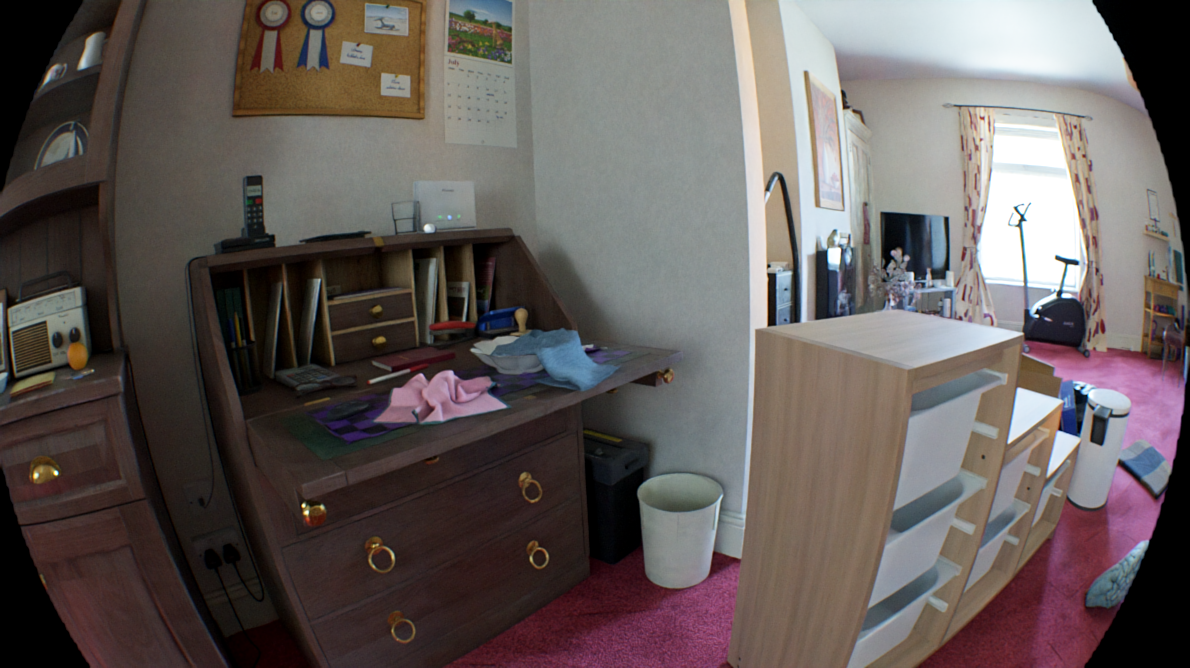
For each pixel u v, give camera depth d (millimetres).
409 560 994
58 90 430
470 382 855
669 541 1339
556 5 1611
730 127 1306
